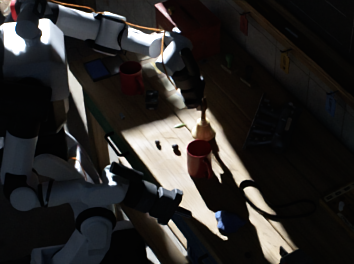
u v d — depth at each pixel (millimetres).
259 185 2578
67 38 4496
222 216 2429
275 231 2443
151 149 2668
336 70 2516
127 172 2281
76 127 3967
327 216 2499
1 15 4636
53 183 2254
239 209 2499
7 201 3585
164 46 2506
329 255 2387
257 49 3014
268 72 3008
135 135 2712
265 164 2648
